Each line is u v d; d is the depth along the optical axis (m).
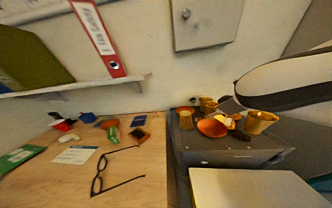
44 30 0.421
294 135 0.440
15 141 0.529
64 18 0.391
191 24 0.338
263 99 0.103
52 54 0.469
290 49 0.404
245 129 0.377
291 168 0.475
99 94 0.644
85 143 0.474
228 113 0.292
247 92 0.118
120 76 0.345
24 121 0.573
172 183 0.460
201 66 0.493
